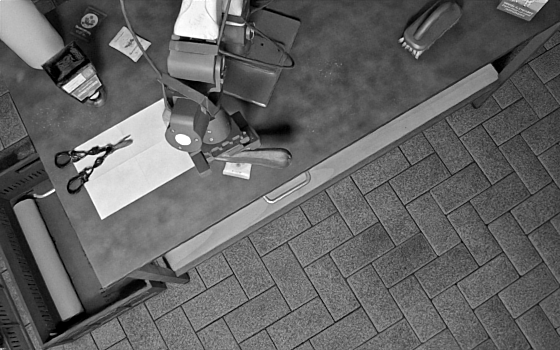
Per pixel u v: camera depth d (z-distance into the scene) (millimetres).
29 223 1726
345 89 1055
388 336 1691
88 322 1514
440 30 1039
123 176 1021
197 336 1713
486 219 1778
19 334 1677
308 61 1072
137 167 1025
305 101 1050
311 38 1086
